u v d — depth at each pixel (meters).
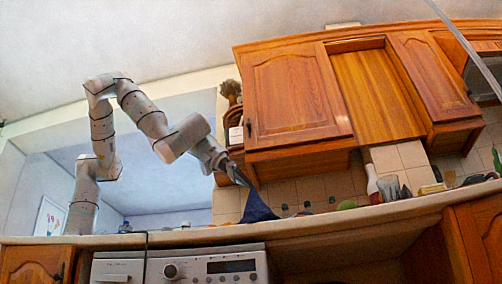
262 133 1.435
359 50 1.767
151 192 4.002
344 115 1.389
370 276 1.260
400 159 1.330
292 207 1.534
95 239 0.950
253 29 2.050
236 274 0.795
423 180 1.245
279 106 1.504
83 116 2.360
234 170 1.052
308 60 1.658
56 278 0.834
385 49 1.729
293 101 1.504
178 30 2.019
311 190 1.566
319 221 0.839
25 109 2.520
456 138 1.383
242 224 0.885
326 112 1.425
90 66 2.204
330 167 1.551
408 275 1.174
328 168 1.559
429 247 0.936
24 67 2.106
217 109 2.049
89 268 0.990
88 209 1.121
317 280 1.307
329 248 1.035
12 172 2.539
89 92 1.052
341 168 1.566
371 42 1.713
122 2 1.787
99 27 1.923
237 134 1.470
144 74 2.330
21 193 2.661
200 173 3.631
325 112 1.424
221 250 0.847
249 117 1.501
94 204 1.158
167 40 2.082
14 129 2.571
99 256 0.908
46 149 2.706
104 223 4.107
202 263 0.831
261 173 1.568
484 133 1.502
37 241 0.991
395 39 1.627
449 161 1.469
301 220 0.852
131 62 2.218
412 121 1.404
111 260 0.888
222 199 1.645
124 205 4.337
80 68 2.208
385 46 1.716
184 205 4.369
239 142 1.440
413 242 1.099
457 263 0.720
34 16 1.741
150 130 1.025
